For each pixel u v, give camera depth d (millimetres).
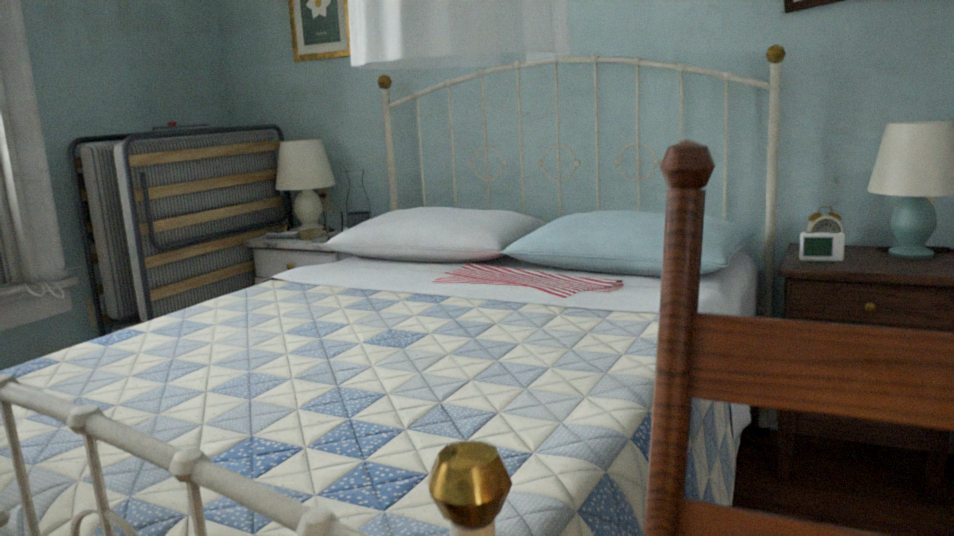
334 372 1406
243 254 2969
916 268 1896
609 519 930
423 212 2514
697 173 611
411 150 2926
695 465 1273
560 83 2580
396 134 2942
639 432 1112
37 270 2519
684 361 619
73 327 2707
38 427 1203
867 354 560
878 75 2125
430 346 1529
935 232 2147
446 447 499
